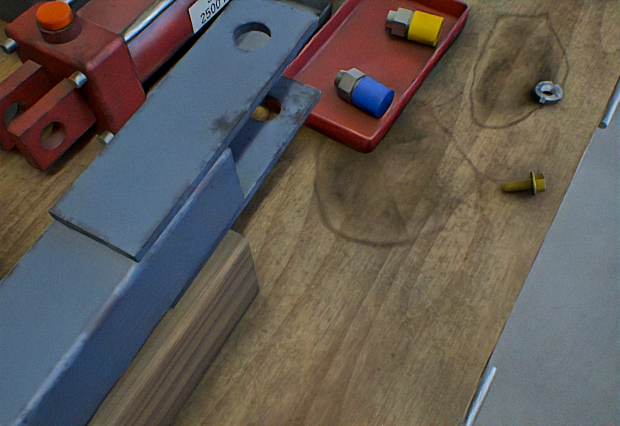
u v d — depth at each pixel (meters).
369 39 0.630
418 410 0.423
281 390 0.432
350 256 0.491
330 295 0.472
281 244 0.499
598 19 0.642
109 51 0.492
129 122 0.348
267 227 0.509
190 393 0.426
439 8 0.645
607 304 1.423
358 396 0.429
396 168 0.540
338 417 0.421
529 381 1.327
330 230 0.505
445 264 0.485
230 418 0.423
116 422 0.338
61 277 0.309
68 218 0.317
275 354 0.447
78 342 0.291
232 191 0.373
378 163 0.544
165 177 0.327
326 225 0.508
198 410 0.426
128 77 0.525
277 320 0.462
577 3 0.657
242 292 0.435
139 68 0.544
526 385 1.322
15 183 0.540
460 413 0.421
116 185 0.326
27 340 0.293
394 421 0.419
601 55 0.612
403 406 0.424
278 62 0.365
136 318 0.329
